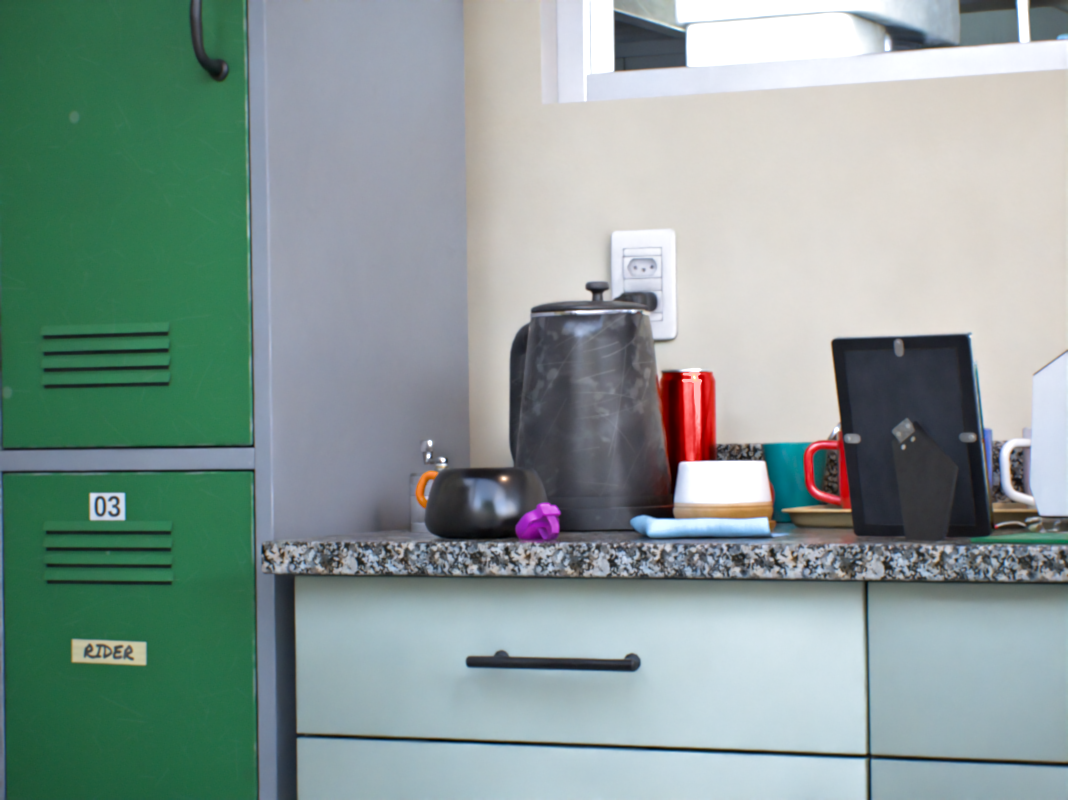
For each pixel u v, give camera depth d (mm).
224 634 2773
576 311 2823
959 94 2977
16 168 2873
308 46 2826
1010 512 2717
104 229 2830
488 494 2651
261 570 2756
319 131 2843
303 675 2706
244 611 2764
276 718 2751
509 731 2616
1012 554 2380
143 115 2810
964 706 2437
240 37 2764
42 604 2861
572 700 2589
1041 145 2941
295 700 2784
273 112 2763
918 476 2512
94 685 2836
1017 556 2378
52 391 2856
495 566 2579
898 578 2422
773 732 2509
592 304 2833
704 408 2941
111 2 2825
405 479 2994
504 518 2648
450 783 2641
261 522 2756
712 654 2532
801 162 3050
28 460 2868
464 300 3123
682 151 3107
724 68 3129
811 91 3045
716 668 2531
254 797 2760
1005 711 2422
